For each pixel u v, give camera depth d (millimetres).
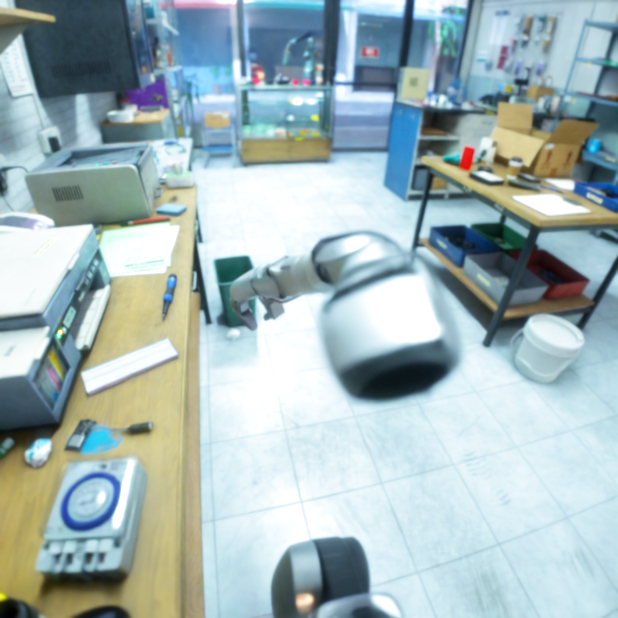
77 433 519
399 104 3343
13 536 396
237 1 3849
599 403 1522
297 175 4209
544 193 1622
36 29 1233
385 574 1003
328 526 1116
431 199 3649
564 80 3472
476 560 1028
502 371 1684
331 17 4079
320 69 4287
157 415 555
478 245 2240
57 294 572
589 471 1257
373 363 179
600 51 3000
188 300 811
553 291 1786
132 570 380
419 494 1203
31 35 1241
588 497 1175
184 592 383
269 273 532
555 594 938
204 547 1053
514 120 2047
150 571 381
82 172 1031
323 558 437
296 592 420
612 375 1664
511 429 1417
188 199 1343
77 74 1374
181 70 3993
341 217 3174
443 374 198
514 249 2094
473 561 1027
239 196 3574
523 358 1648
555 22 3390
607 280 1749
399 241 2807
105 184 1069
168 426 540
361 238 376
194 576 827
